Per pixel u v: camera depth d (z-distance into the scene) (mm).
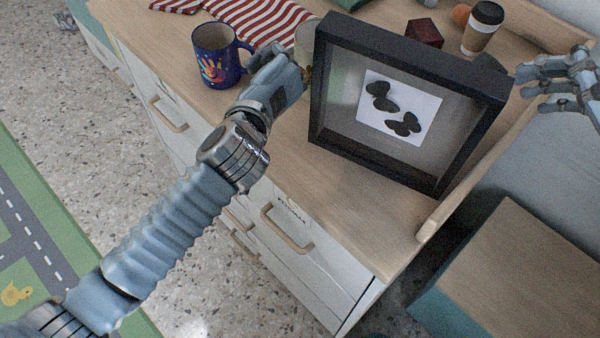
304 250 809
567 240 1196
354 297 848
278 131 719
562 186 1090
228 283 1460
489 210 1375
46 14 2212
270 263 1308
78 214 1579
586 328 1006
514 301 1037
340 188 662
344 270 782
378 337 1164
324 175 674
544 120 1007
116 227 1557
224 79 744
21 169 1672
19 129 1786
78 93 1913
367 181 671
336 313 1064
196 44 726
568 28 800
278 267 1252
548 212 1184
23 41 2090
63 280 1434
